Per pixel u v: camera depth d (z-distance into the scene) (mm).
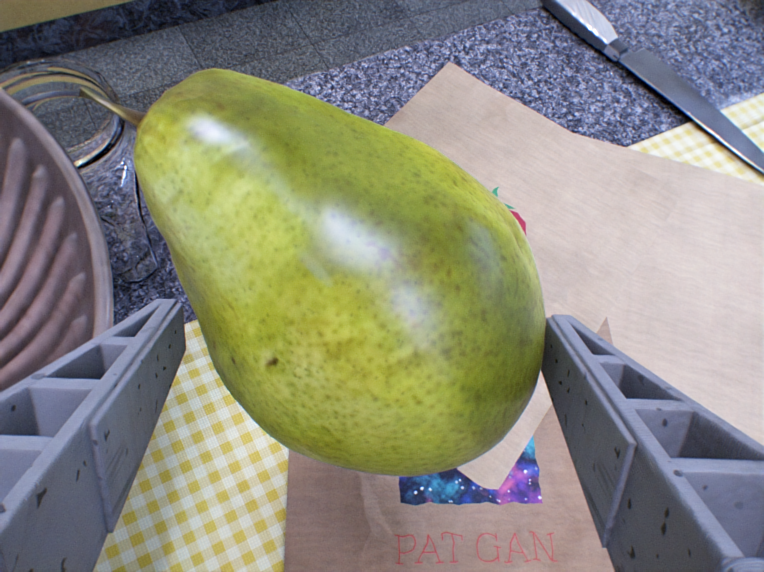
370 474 328
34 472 74
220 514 314
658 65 497
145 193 99
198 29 1746
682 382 370
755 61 523
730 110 489
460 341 99
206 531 309
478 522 319
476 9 1909
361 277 94
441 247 97
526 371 112
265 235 95
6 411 89
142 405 104
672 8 544
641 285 399
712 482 82
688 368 374
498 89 476
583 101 479
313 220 95
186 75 1661
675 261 410
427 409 101
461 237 100
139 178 98
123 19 1654
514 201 421
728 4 555
